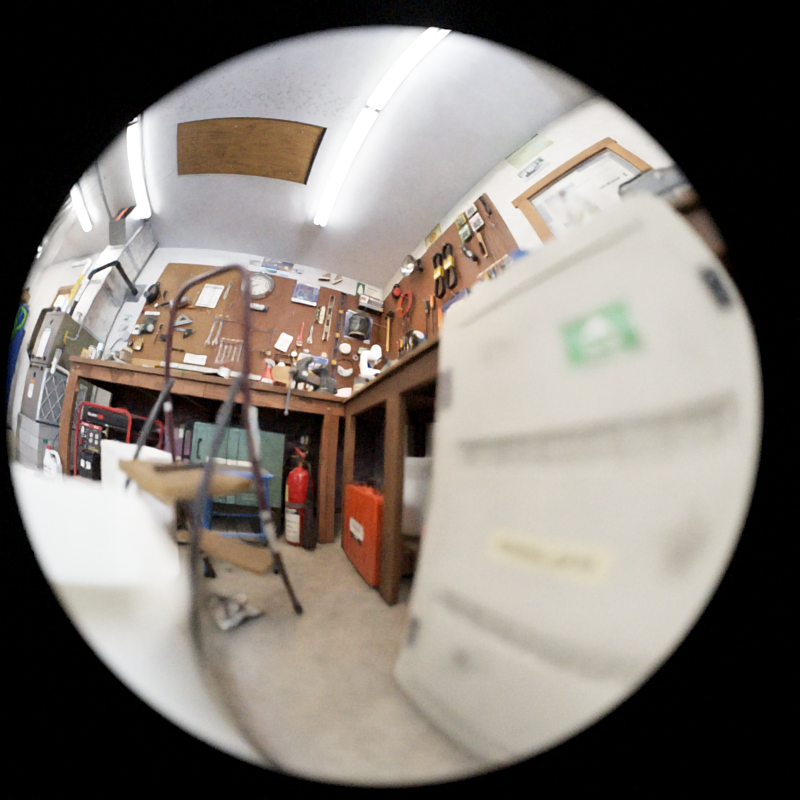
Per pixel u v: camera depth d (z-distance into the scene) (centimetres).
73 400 42.0
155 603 8.1
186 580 43.3
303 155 89.2
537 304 24.9
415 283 182.4
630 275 11.4
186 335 143.4
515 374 27.3
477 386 33.7
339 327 223.2
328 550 105.9
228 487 39.0
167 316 135.2
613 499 12.1
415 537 85.3
